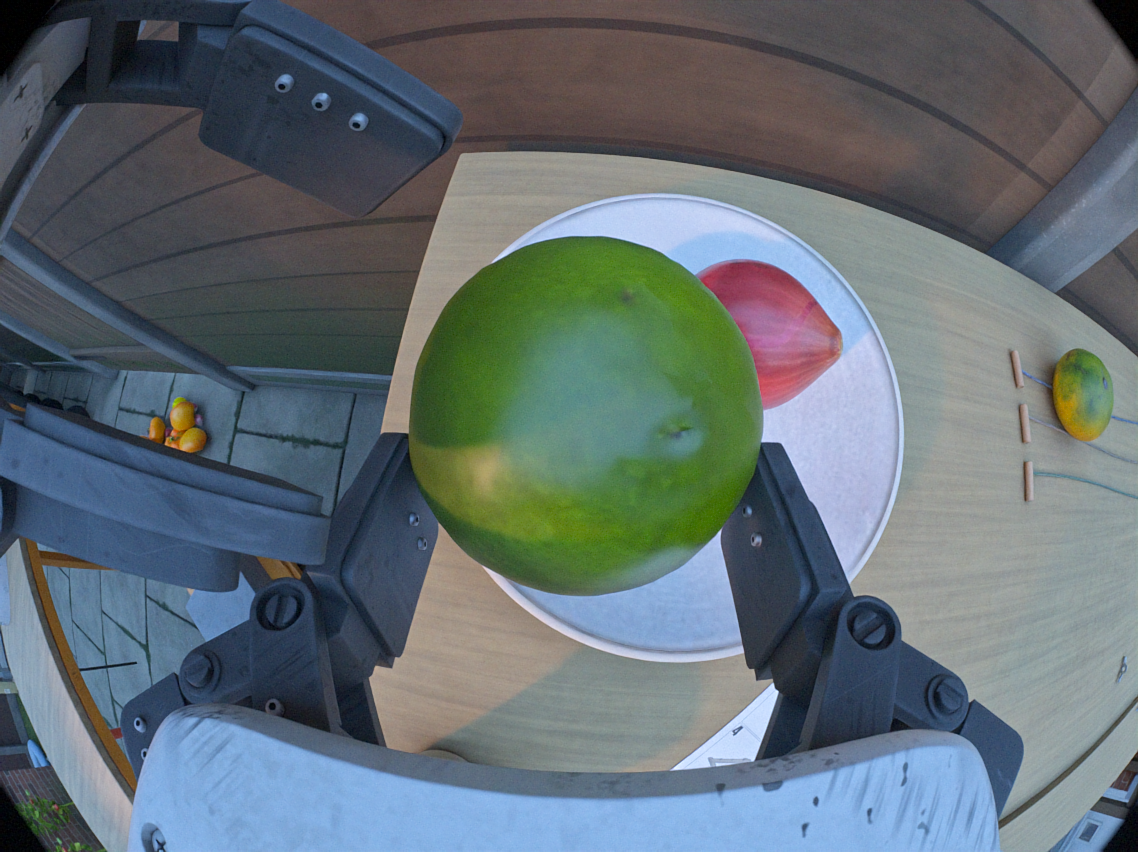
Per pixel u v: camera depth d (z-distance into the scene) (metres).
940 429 0.228
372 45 0.205
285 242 0.454
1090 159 0.105
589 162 0.279
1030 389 0.230
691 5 0.171
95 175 0.229
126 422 1.183
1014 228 0.239
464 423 0.061
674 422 0.059
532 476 0.059
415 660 0.213
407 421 0.242
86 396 1.236
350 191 0.062
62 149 0.154
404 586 0.084
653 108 0.263
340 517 0.070
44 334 0.735
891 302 0.248
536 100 0.267
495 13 0.189
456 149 0.321
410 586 0.088
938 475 0.222
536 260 0.067
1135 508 0.189
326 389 1.134
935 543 0.213
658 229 0.225
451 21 0.193
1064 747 0.142
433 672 0.212
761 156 0.287
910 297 0.249
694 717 0.201
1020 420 0.225
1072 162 0.127
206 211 0.367
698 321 0.065
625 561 0.066
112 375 1.202
